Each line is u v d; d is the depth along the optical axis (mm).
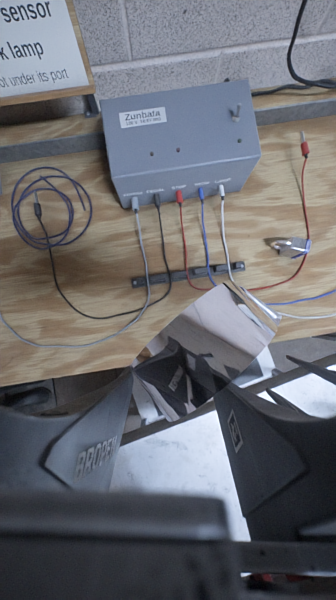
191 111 375
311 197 485
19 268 474
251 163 391
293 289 478
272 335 115
